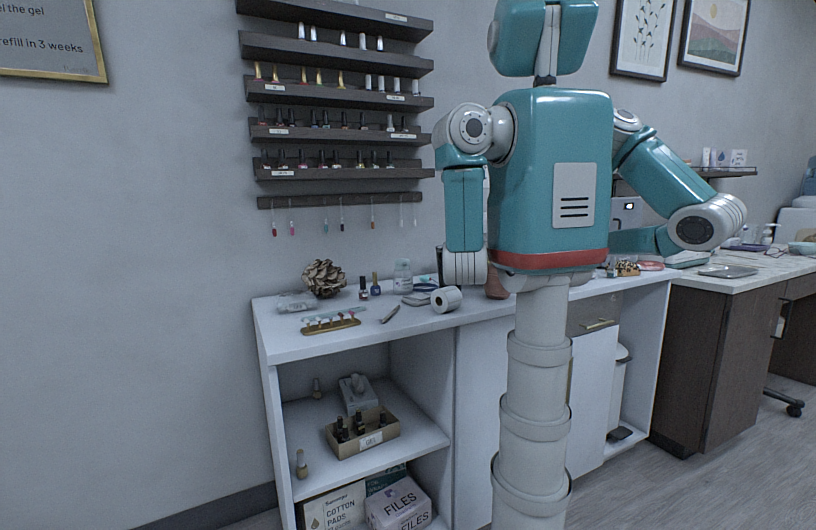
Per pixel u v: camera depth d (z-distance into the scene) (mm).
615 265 1186
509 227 586
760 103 2161
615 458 1453
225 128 994
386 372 1358
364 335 777
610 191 576
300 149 1024
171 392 1062
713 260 1617
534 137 528
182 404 1082
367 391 1173
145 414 1043
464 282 626
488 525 1179
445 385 981
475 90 1309
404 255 1312
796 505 1207
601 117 547
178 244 998
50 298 901
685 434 1390
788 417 1674
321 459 931
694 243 575
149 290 989
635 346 1448
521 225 558
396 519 1005
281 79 1020
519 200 554
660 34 1655
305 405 1182
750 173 1935
